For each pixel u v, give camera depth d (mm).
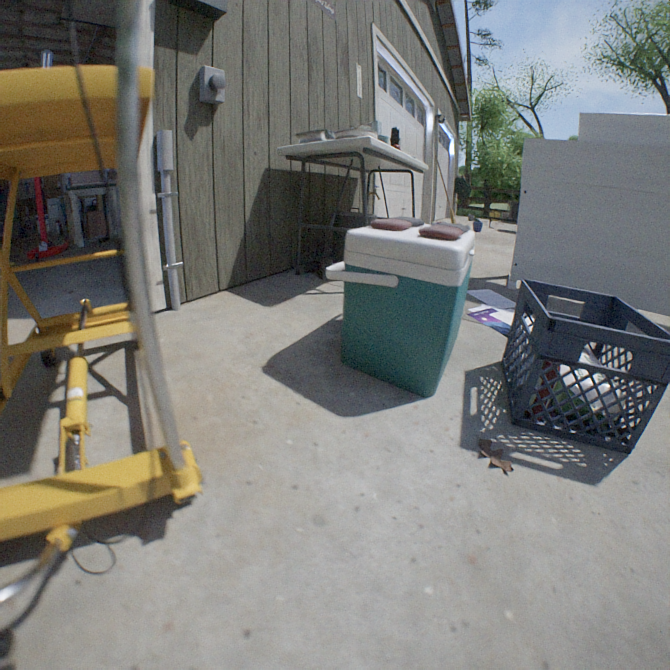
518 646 154
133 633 203
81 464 364
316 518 386
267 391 725
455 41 4918
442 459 466
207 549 331
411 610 231
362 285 733
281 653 201
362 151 1319
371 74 2347
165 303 1219
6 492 260
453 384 690
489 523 317
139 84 258
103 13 1964
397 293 663
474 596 225
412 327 649
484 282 1557
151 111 995
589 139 999
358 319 764
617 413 341
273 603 260
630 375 321
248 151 1445
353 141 1193
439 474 435
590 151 930
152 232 1115
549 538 257
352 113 2176
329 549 333
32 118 312
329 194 2094
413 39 3212
